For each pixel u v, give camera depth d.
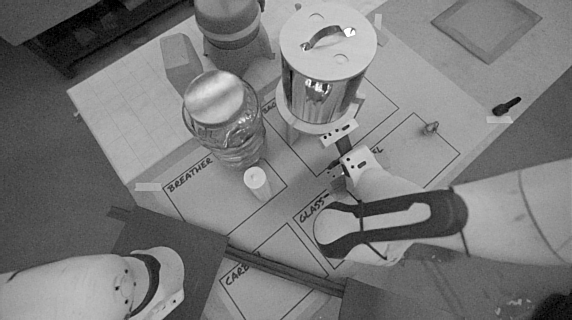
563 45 0.901
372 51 0.496
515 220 0.269
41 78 1.984
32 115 1.878
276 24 0.956
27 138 1.817
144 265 0.526
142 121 0.834
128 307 0.343
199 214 0.732
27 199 1.673
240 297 0.661
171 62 0.616
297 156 0.784
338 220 0.418
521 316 1.403
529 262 0.279
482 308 1.419
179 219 0.729
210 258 0.660
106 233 1.592
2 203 1.667
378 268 1.496
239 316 0.647
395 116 0.822
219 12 0.678
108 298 0.311
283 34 0.514
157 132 0.820
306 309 0.650
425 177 0.754
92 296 0.300
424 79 0.865
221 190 0.754
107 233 1.592
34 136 1.821
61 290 0.295
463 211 0.295
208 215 0.731
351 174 0.519
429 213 0.316
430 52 0.902
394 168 0.765
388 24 0.947
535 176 0.271
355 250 0.414
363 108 0.833
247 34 0.724
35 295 0.292
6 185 1.707
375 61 0.893
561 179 0.250
